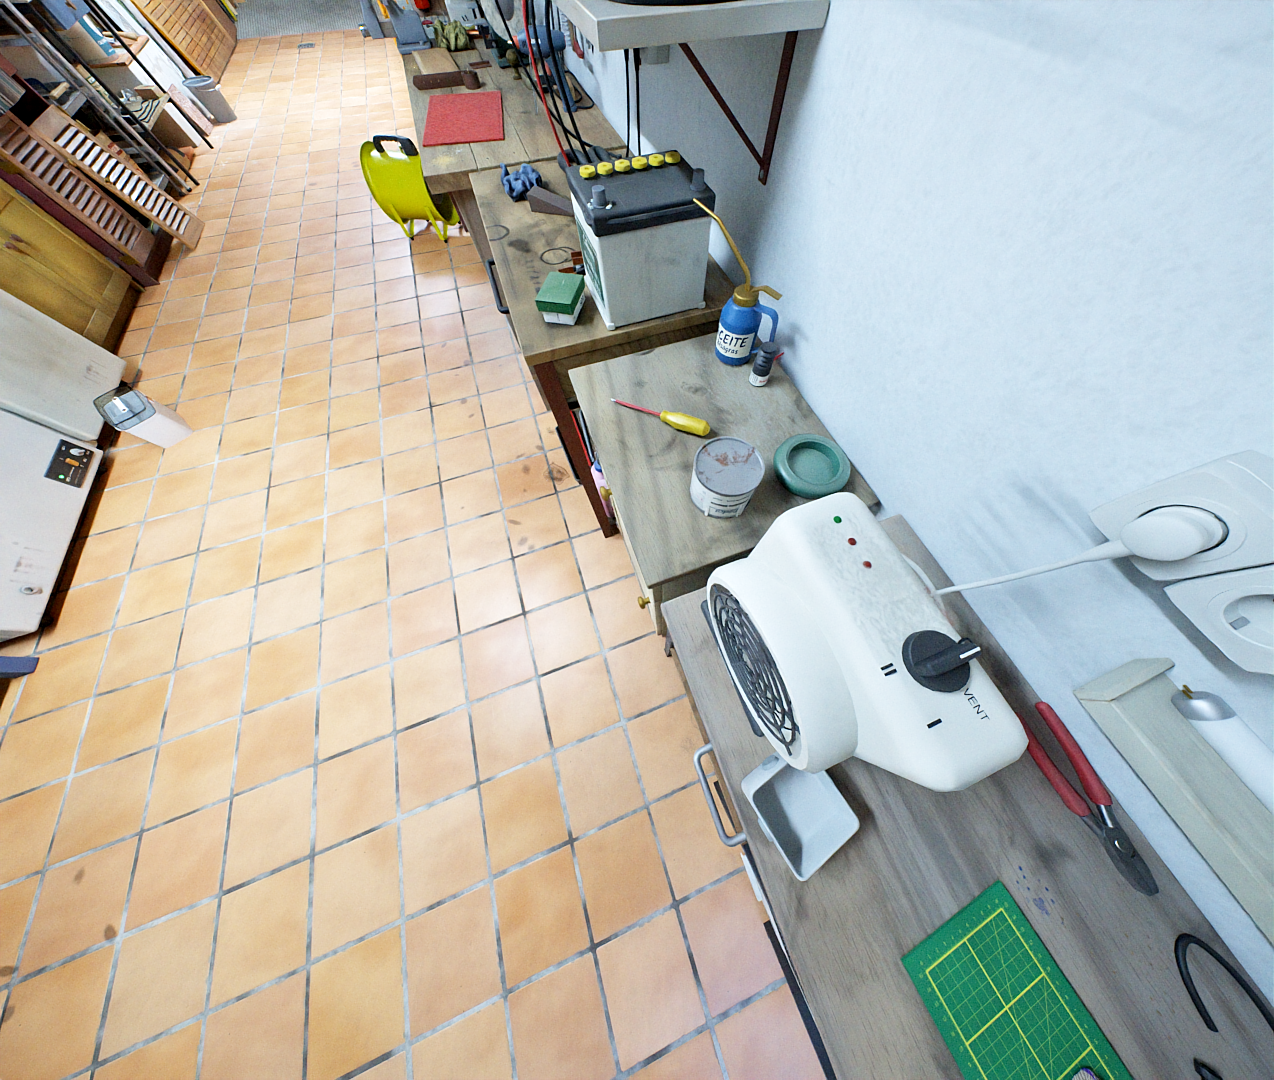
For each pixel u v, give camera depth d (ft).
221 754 3.567
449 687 3.844
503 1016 2.816
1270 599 0.715
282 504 4.813
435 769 3.523
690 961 2.957
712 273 2.284
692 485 1.581
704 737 2.456
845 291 1.540
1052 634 1.207
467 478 5.011
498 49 3.864
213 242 7.563
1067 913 1.033
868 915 1.029
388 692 3.820
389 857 3.230
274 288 6.883
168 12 10.876
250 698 3.787
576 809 3.390
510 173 2.864
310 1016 2.810
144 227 6.923
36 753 3.562
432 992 2.870
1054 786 1.148
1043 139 0.859
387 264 7.249
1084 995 0.962
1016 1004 0.942
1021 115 0.880
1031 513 1.147
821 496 1.604
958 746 0.552
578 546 4.571
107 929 3.017
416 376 5.874
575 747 3.610
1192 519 0.724
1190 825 0.830
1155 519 0.753
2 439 4.137
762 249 1.964
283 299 6.735
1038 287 0.954
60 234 5.782
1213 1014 0.948
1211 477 0.707
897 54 1.081
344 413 5.518
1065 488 1.042
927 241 1.172
